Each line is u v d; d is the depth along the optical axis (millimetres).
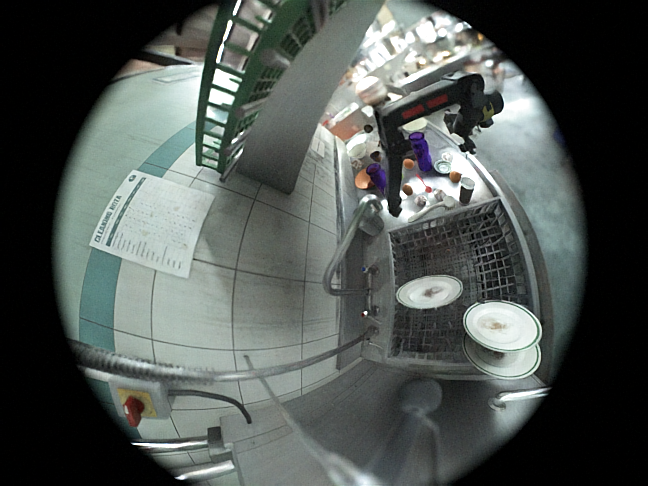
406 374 241
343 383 278
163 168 108
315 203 477
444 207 329
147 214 92
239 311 226
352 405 161
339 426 94
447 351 185
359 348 451
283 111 134
